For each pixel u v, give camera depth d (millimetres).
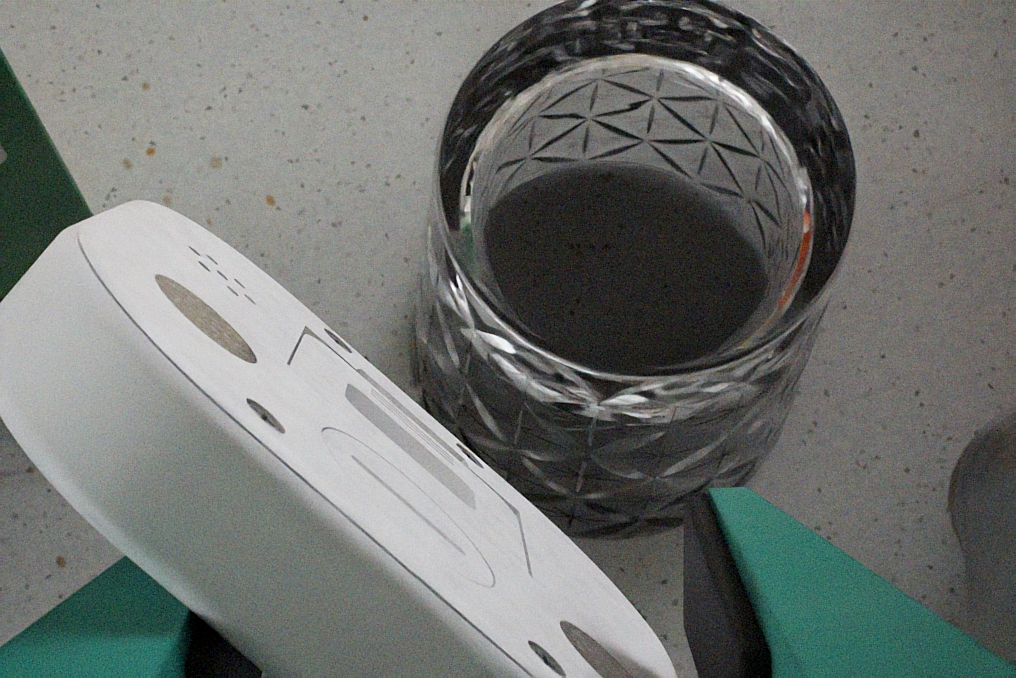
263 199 405
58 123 413
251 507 118
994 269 393
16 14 422
